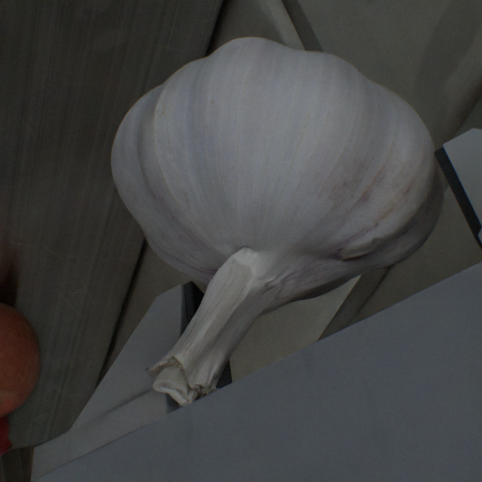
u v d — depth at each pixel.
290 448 0.107
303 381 0.113
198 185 0.149
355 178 0.146
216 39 0.386
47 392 0.595
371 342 0.111
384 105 0.154
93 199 0.440
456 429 0.097
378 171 0.148
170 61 0.379
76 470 0.125
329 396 0.109
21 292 0.489
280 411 0.112
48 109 0.381
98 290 0.510
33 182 0.417
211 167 0.146
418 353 0.106
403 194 0.151
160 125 0.152
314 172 0.143
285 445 0.108
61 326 0.531
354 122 0.145
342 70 0.152
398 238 0.158
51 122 0.388
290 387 0.113
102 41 0.359
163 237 0.163
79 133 0.399
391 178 0.150
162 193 0.153
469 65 0.230
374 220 0.150
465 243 0.236
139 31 0.360
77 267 0.485
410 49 0.253
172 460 0.116
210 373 0.139
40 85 0.368
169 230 0.160
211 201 0.149
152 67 0.378
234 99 0.145
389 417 0.102
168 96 0.155
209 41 0.377
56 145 0.401
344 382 0.109
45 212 0.438
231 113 0.144
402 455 0.098
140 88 0.387
